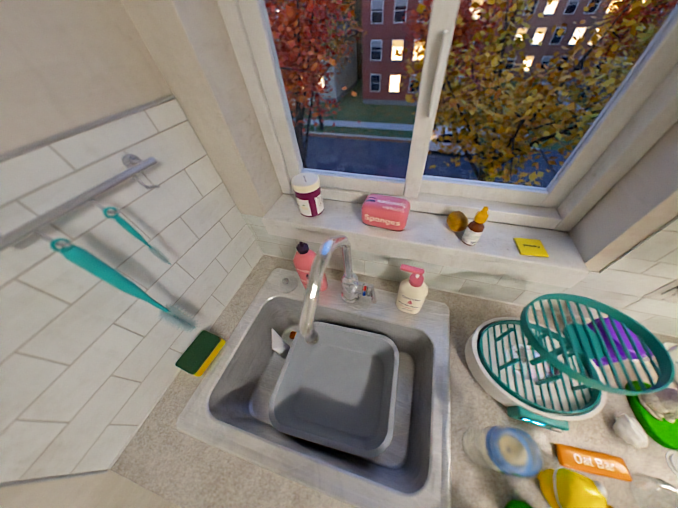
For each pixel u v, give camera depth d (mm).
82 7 293
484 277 575
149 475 413
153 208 421
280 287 682
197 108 432
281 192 676
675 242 375
